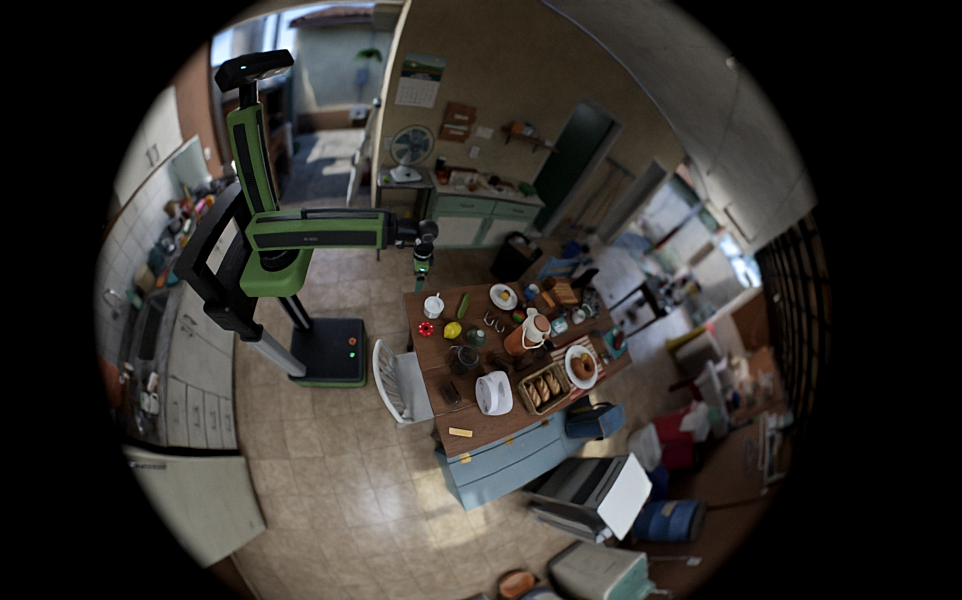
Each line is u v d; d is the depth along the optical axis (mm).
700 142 1110
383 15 758
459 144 1646
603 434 1023
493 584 823
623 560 581
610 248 4099
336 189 2573
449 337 1080
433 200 1753
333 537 813
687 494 1045
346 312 1790
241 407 1052
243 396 1103
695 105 591
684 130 1236
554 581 814
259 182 447
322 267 1927
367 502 1076
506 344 1157
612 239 3974
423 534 1039
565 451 1245
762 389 1059
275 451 1018
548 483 1260
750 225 1287
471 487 998
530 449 1205
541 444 1239
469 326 1187
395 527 1020
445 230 2037
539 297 1460
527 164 2009
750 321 2332
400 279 2130
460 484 995
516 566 961
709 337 2385
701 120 706
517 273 2280
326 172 2736
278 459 996
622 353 1401
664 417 1920
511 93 1265
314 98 2771
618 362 1394
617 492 765
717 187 1764
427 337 1085
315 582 464
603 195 2630
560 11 500
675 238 5162
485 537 1113
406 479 1263
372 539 908
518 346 1078
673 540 540
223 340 1039
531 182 2246
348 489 1086
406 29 629
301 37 1251
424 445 1442
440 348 1076
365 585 611
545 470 1144
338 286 1885
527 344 1033
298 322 1245
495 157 1858
